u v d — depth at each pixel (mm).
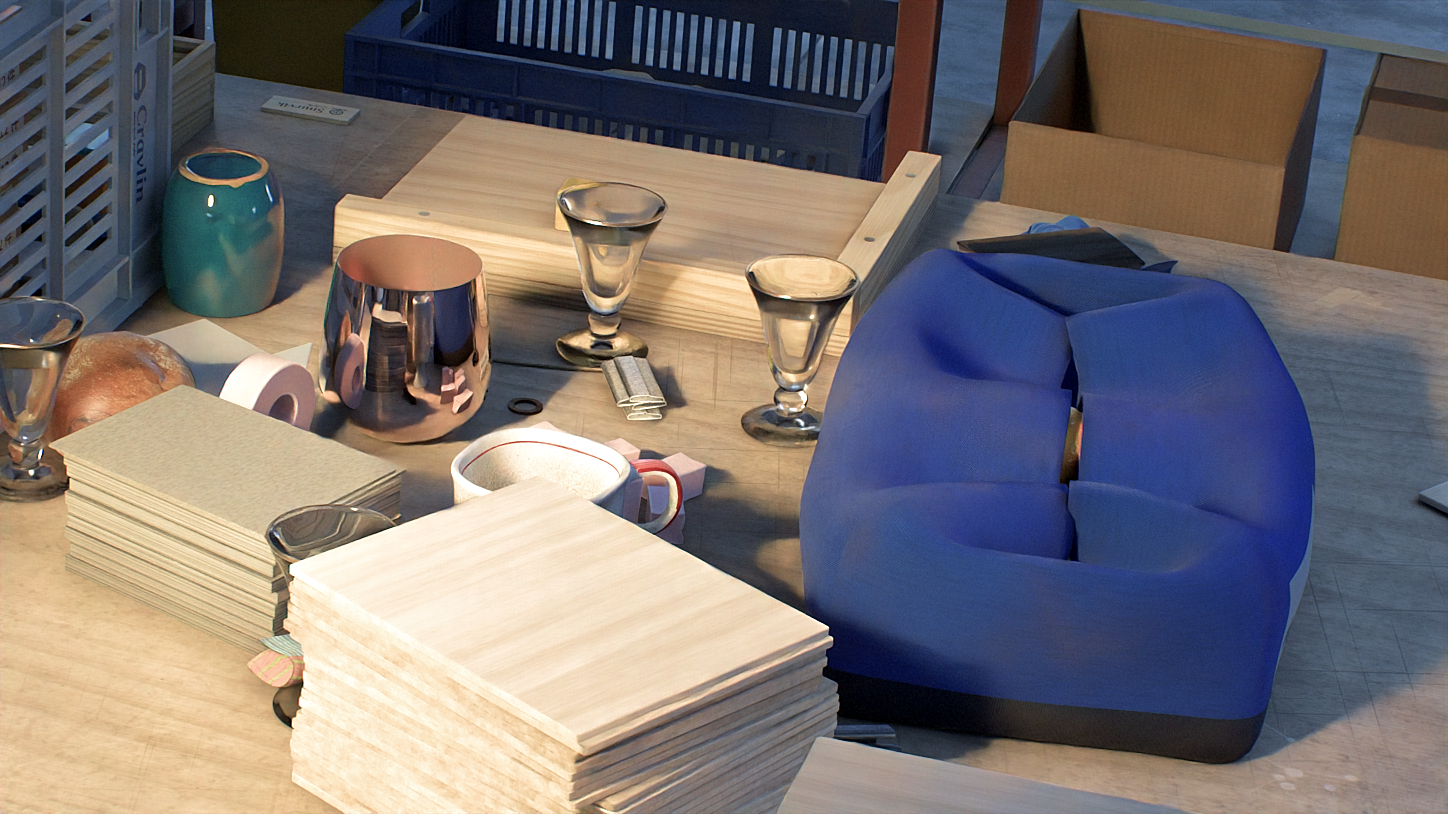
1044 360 2183
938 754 1902
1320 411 2339
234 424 2020
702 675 1709
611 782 1683
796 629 1757
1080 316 2179
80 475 1984
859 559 1887
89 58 2213
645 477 2147
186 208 2313
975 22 5339
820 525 1927
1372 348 2440
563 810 1699
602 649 1725
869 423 2005
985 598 1866
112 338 2153
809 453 2225
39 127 2158
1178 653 1875
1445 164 3794
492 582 1779
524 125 2664
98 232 2280
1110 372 2175
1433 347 2449
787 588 2061
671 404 2275
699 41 4348
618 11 4360
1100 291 2231
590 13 4371
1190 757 1909
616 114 3968
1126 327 2172
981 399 2026
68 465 1984
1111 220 3838
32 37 2105
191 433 2006
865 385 2049
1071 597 1857
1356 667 2022
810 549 1933
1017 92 4405
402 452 2185
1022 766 1897
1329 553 2151
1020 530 1899
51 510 2081
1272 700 1981
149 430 2005
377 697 1765
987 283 2188
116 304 2323
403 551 1801
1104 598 1855
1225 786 1892
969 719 1912
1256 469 1989
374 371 2143
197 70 2620
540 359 2323
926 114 3701
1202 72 4175
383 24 4107
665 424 2248
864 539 1884
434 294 2131
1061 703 1899
